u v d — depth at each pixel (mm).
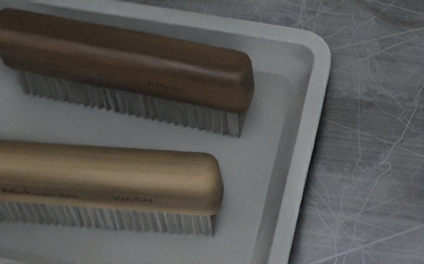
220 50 410
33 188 395
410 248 429
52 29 413
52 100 452
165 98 427
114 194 395
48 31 413
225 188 435
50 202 406
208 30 452
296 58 456
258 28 451
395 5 478
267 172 439
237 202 433
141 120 448
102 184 389
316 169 444
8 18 416
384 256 428
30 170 388
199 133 446
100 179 388
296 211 417
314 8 477
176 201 396
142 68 410
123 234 427
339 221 434
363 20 474
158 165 389
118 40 411
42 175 388
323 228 433
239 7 477
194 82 409
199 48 410
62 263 420
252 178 437
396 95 458
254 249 424
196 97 420
